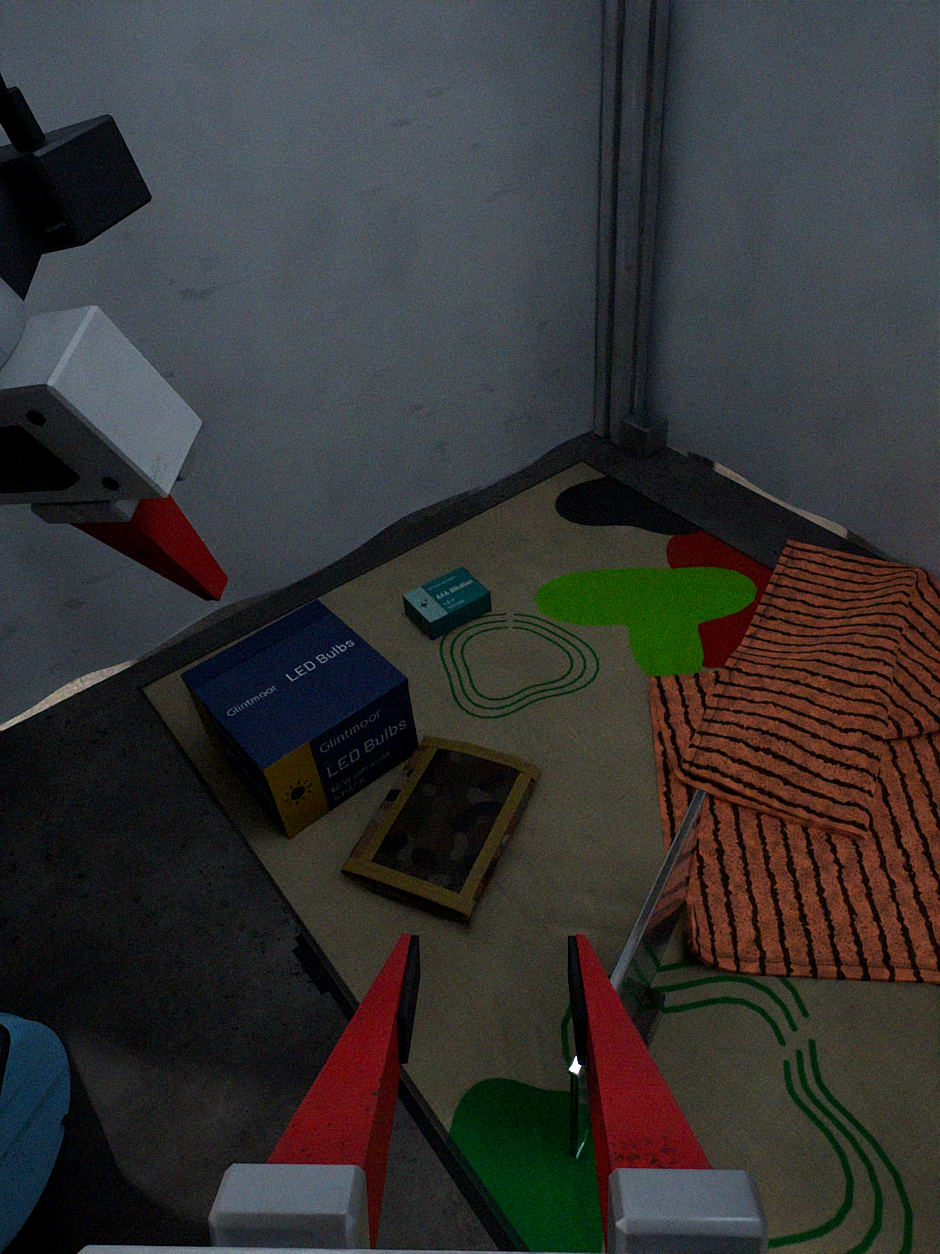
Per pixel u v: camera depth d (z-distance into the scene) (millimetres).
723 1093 512
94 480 329
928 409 750
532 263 866
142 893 637
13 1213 348
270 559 854
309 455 819
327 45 655
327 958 590
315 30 644
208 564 423
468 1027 550
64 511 364
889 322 745
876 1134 491
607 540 895
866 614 763
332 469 845
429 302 825
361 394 832
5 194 317
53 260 616
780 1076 516
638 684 749
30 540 709
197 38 593
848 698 690
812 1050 525
